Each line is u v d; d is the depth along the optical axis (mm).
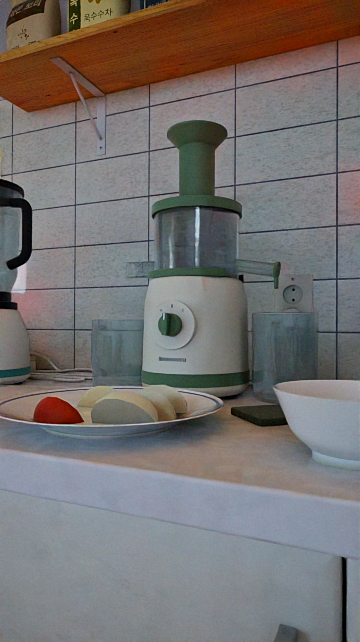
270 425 511
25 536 420
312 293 878
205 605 349
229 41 876
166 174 1015
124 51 910
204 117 980
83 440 446
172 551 361
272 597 329
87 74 994
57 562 405
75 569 398
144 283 1035
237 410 561
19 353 830
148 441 443
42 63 953
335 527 298
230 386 685
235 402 672
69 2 968
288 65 909
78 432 436
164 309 679
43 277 1150
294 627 322
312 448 373
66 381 895
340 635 315
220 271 686
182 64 954
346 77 865
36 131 1163
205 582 349
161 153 1020
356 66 858
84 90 1062
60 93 1076
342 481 332
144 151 1038
